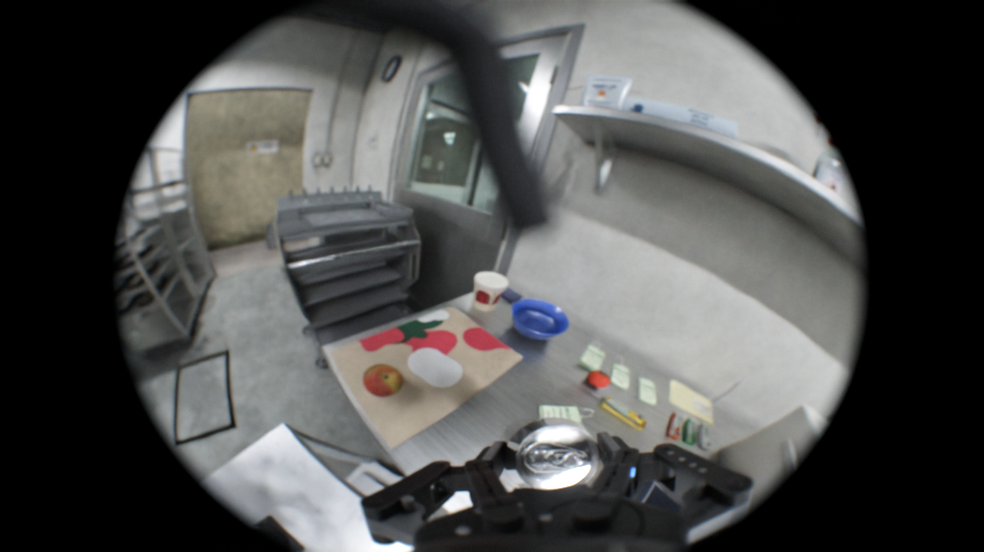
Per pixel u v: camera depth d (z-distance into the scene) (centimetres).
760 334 28.9
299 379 84.4
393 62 90.4
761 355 28.3
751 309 30.9
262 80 53.3
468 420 31.7
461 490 6.4
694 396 39.7
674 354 48.8
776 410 20.5
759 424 24.0
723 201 30.9
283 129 149.6
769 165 12.2
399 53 84.3
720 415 31.6
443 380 38.7
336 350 37.5
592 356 51.4
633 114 24.3
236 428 39.2
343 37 66.2
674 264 44.8
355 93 128.2
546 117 52.3
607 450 7.4
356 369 35.2
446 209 98.9
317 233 68.2
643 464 5.3
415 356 42.7
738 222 29.7
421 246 126.4
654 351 53.5
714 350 39.6
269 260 177.2
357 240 117.4
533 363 48.1
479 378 41.1
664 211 42.6
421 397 33.8
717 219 33.5
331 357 35.8
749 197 25.5
